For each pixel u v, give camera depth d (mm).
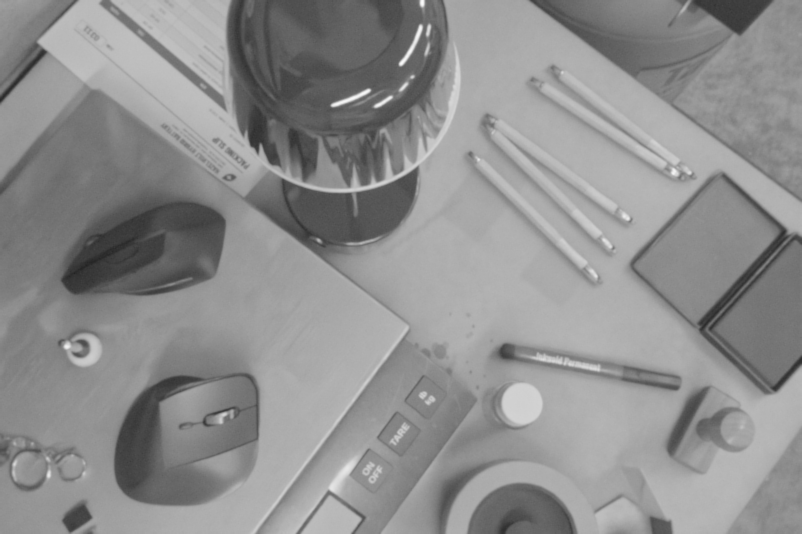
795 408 686
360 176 461
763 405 686
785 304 685
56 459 612
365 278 699
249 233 645
